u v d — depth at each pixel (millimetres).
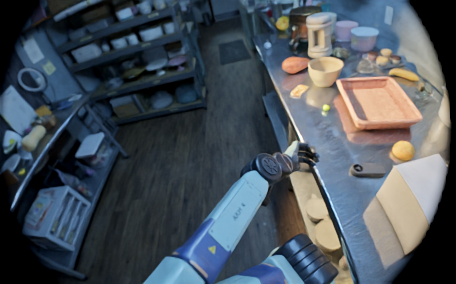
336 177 615
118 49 2168
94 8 2068
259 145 2016
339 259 922
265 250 1302
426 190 372
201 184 1821
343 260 839
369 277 398
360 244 460
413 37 927
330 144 715
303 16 1103
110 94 2493
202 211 1621
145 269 1357
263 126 2209
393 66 966
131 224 1660
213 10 6176
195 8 6105
